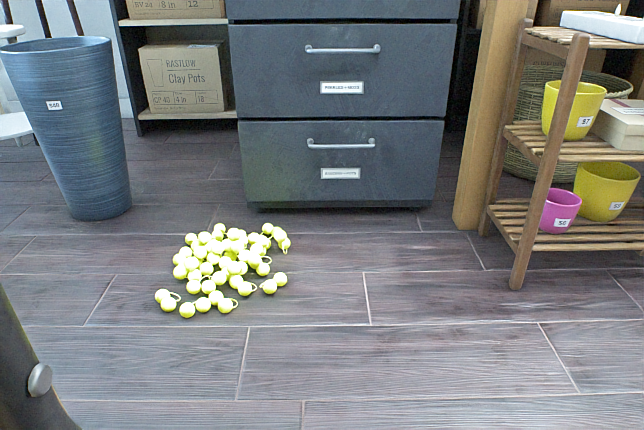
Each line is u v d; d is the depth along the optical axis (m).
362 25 0.921
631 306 0.862
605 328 0.811
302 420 0.654
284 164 1.081
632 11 1.583
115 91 1.078
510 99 0.913
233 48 0.941
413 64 0.962
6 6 1.442
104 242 1.078
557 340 0.786
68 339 0.793
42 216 1.193
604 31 0.731
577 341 0.783
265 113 1.016
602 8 1.553
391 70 0.969
